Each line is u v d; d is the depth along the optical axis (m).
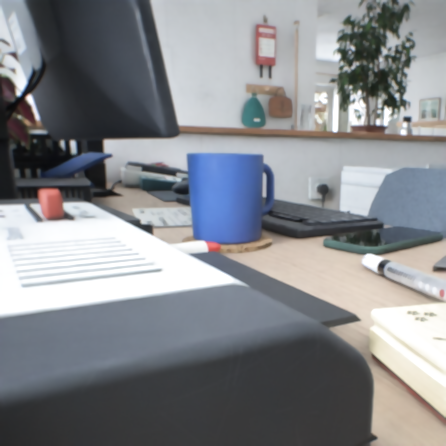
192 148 1.545
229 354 0.102
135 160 1.472
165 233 0.609
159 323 0.111
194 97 3.773
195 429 0.102
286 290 0.266
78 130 0.684
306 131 1.703
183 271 0.157
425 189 0.776
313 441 0.122
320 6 5.842
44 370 0.087
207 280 0.147
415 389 0.210
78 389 0.087
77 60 0.508
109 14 0.424
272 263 0.460
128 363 0.092
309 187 1.778
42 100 0.742
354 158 1.846
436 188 0.758
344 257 0.491
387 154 1.914
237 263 0.327
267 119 4.103
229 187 0.492
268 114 4.096
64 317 0.113
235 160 0.486
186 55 3.667
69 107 0.633
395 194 0.825
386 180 0.834
